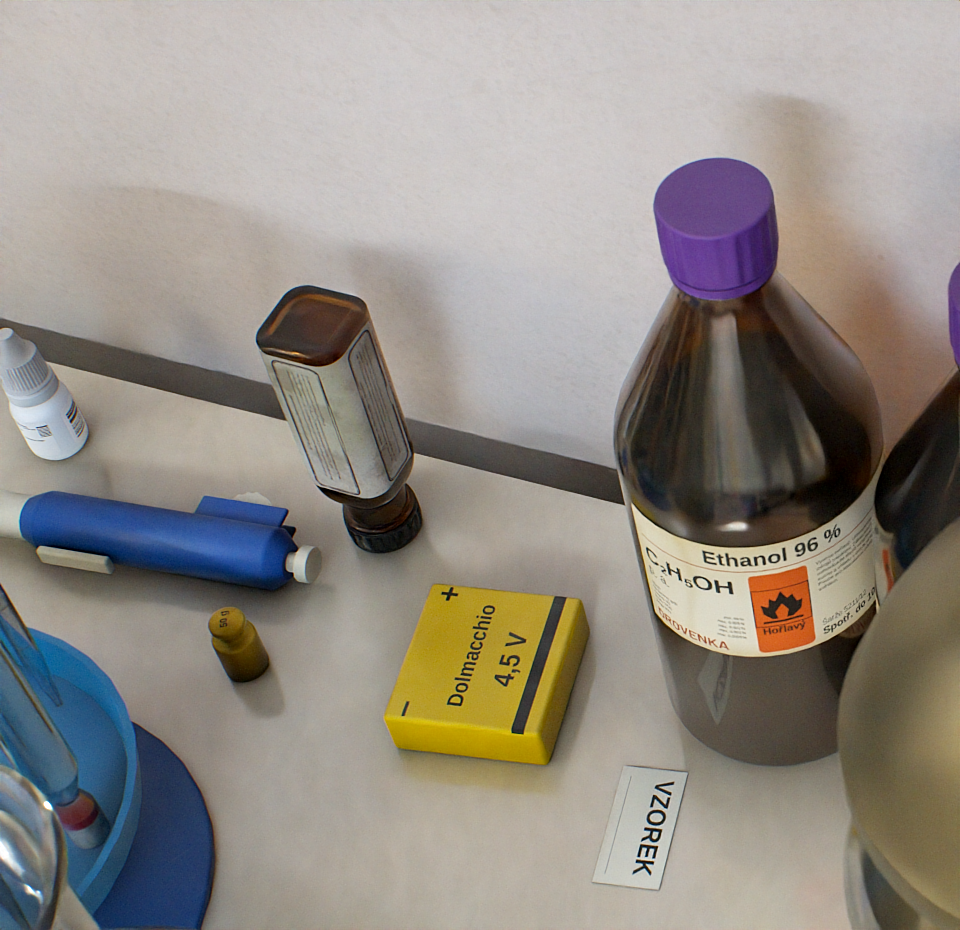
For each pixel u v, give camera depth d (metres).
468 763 0.798
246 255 0.883
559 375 0.870
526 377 0.880
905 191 0.720
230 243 0.881
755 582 0.693
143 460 0.905
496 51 0.738
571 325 0.842
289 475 0.894
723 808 0.778
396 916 0.759
